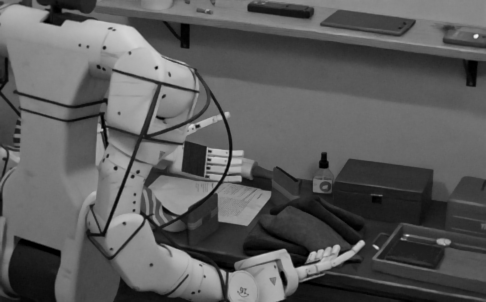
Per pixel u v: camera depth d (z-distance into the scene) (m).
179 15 3.021
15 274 2.467
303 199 2.870
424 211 3.038
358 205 3.029
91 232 2.314
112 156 2.244
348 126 3.195
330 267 2.572
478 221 2.925
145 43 2.293
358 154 3.211
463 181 3.034
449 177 3.144
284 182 3.046
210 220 2.925
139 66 2.213
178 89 2.246
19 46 2.372
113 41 2.271
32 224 2.438
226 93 3.284
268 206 3.091
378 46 2.872
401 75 3.100
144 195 3.014
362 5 3.075
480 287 2.687
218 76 3.276
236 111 3.291
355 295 2.788
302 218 2.836
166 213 3.042
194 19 3.010
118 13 3.076
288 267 2.546
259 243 2.825
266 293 2.475
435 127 3.114
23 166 2.422
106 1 3.117
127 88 2.217
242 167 3.221
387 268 2.762
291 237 2.803
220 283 2.405
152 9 3.053
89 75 2.322
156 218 3.000
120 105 2.219
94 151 2.443
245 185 3.207
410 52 3.072
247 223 2.997
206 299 2.402
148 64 2.206
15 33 2.373
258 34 3.197
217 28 3.231
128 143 2.222
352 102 3.169
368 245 2.901
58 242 2.413
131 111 2.207
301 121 3.236
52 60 2.337
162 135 2.241
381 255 2.809
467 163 3.115
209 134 3.341
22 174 2.427
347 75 3.150
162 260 2.308
